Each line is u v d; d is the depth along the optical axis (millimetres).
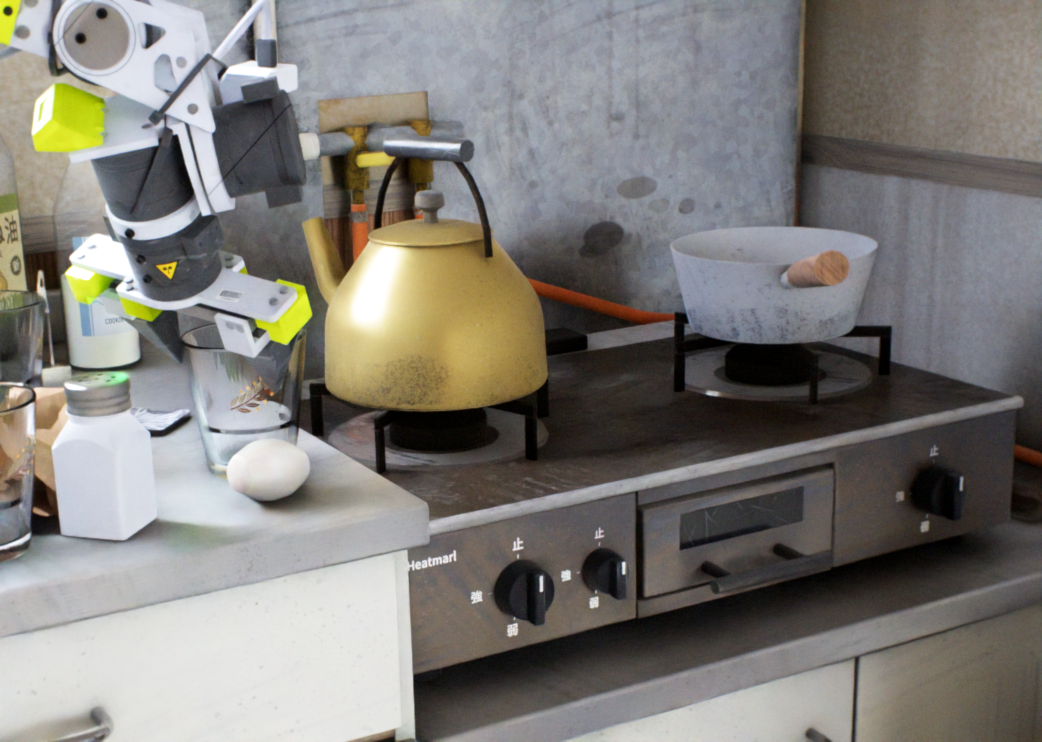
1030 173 1586
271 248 1603
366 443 1324
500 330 1243
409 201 1661
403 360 1235
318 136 1562
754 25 1802
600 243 1778
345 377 1270
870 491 1337
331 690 1070
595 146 1746
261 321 995
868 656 1322
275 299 982
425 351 1230
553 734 1168
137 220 959
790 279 1310
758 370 1449
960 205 1676
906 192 1741
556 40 1693
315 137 1558
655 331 1665
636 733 1228
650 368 1524
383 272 1253
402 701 1120
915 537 1374
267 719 1053
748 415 1364
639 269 1810
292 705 1059
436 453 1296
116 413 990
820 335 1407
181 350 1105
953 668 1373
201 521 1031
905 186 1741
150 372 1401
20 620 940
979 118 1634
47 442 1116
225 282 1006
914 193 1731
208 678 1026
